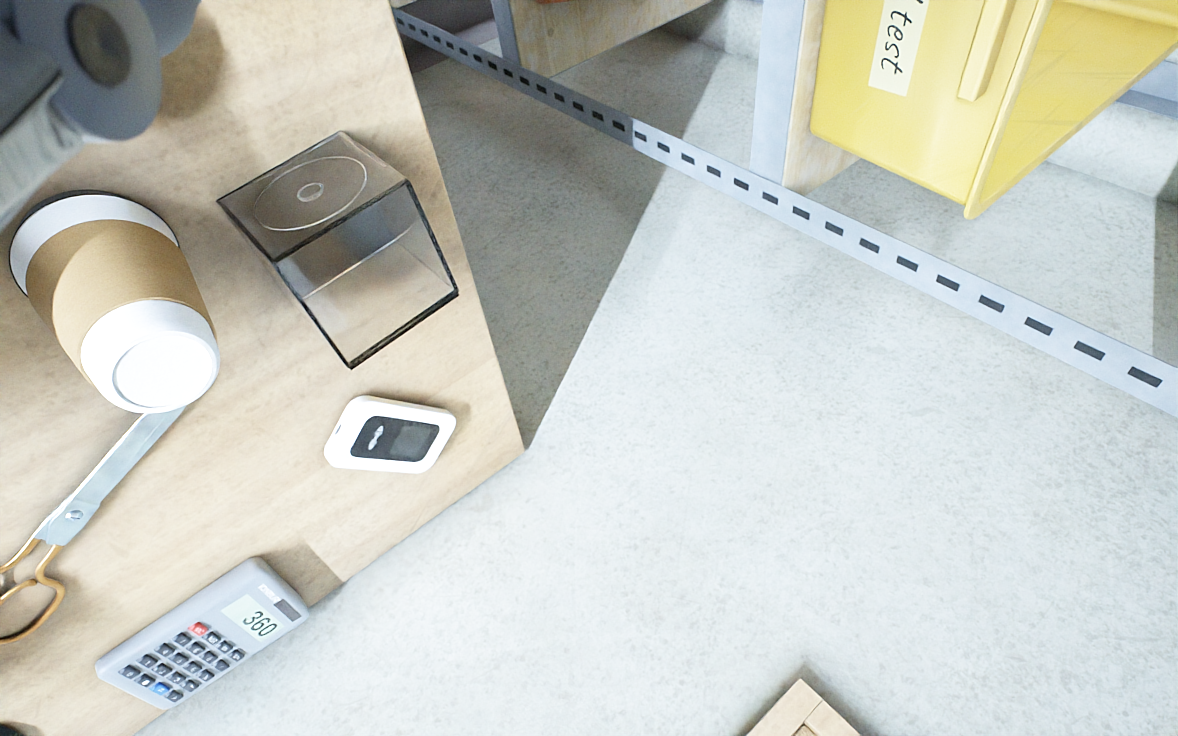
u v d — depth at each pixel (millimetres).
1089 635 496
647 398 688
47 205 289
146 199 326
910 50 506
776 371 693
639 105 1092
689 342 733
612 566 571
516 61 894
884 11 504
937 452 611
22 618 403
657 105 1086
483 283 836
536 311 792
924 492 586
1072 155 854
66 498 377
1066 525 553
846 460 615
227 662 517
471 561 588
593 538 590
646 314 769
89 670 456
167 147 320
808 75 584
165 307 266
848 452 621
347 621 564
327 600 578
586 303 792
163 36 85
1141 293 711
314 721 513
